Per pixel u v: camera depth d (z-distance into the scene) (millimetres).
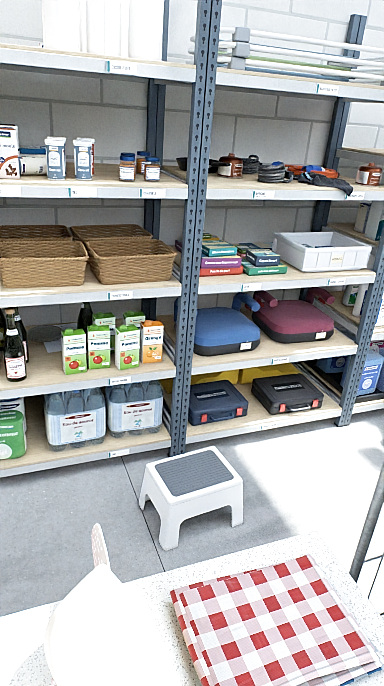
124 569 1854
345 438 2714
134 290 1971
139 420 2343
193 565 832
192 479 1992
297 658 671
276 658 669
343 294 3079
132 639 550
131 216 2462
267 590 763
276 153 2594
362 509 2231
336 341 2597
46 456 2203
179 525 1931
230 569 830
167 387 2793
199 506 1947
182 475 2008
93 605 580
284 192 2021
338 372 3124
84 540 1961
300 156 2652
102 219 2416
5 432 2098
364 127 2714
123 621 561
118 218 2443
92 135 2232
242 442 2613
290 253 2396
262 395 2699
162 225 2542
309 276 2264
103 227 2370
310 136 2623
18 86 2046
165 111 2301
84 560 1877
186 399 2313
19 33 1968
